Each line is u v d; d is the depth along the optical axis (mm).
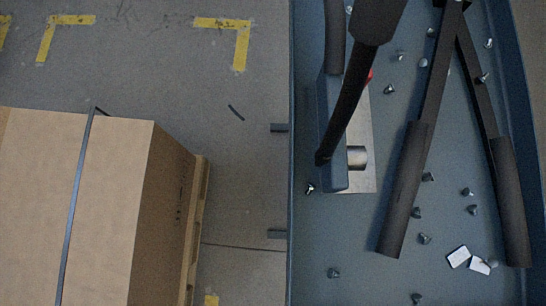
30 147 569
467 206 335
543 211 299
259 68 1186
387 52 370
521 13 1259
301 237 328
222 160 1119
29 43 1211
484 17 383
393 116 354
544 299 288
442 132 351
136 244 549
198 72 1182
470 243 327
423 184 339
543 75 1200
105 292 520
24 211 545
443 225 331
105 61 1192
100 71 1184
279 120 1148
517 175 314
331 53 283
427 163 344
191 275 1022
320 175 336
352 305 315
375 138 349
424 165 318
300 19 377
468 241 327
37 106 1156
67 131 576
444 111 356
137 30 1219
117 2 1247
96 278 524
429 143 322
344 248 326
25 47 1208
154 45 1205
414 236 328
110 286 522
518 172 339
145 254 599
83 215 545
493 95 361
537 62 1212
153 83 1173
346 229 330
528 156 324
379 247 307
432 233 329
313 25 376
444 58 343
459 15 356
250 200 1093
